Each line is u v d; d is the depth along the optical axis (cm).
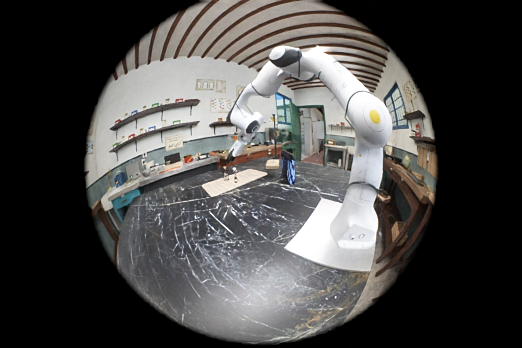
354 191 18.9
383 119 5.9
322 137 395.6
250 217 40.6
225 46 78.6
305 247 22.9
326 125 295.7
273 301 7.7
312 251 20.8
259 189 63.5
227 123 164.0
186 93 105.3
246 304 6.6
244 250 25.2
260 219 39.3
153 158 91.3
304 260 19.4
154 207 37.1
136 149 62.8
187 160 102.3
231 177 83.0
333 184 59.6
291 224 35.0
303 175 79.2
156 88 57.9
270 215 41.2
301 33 38.8
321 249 20.4
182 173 88.6
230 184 70.8
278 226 34.9
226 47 79.7
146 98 50.9
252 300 8.2
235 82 163.2
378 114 6.4
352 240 17.1
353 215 18.3
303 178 73.9
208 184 71.5
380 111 5.8
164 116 91.1
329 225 28.7
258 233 32.3
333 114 264.7
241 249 25.5
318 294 6.4
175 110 102.3
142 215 25.8
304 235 27.6
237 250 25.0
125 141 35.7
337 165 278.2
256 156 163.1
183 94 102.1
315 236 26.0
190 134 132.3
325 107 275.0
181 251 19.2
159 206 39.6
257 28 37.3
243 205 48.8
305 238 26.3
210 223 36.0
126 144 42.5
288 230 32.4
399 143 49.0
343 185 55.9
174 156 106.7
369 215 14.9
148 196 46.4
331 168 89.3
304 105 323.3
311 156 499.2
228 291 10.3
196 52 66.3
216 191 61.6
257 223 37.2
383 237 32.7
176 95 93.6
